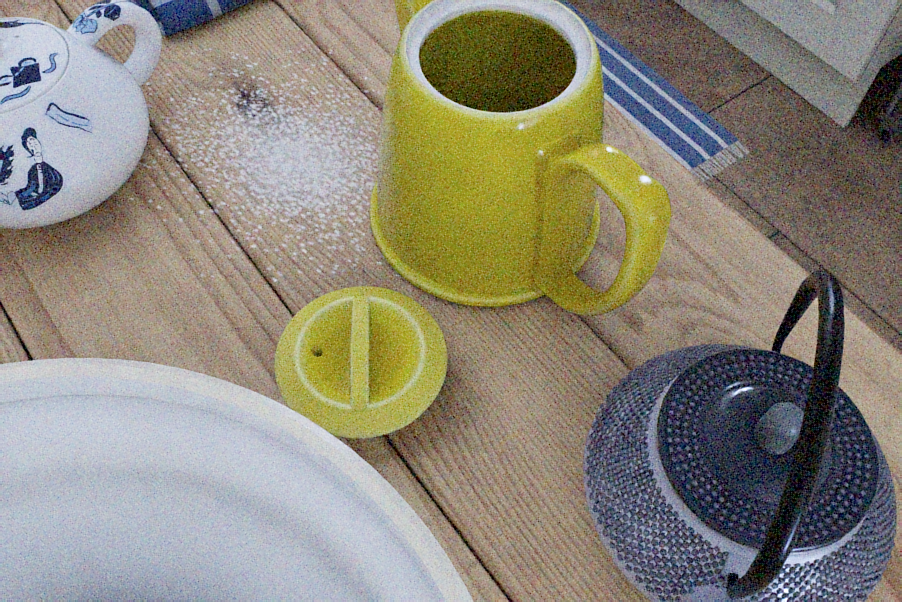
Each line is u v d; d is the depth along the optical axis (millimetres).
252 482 303
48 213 452
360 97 548
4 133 427
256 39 577
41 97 431
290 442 284
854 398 438
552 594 382
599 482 363
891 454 421
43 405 297
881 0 1429
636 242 351
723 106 1734
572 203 412
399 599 274
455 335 454
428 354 412
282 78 557
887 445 424
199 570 333
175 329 453
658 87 1751
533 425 427
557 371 443
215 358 444
